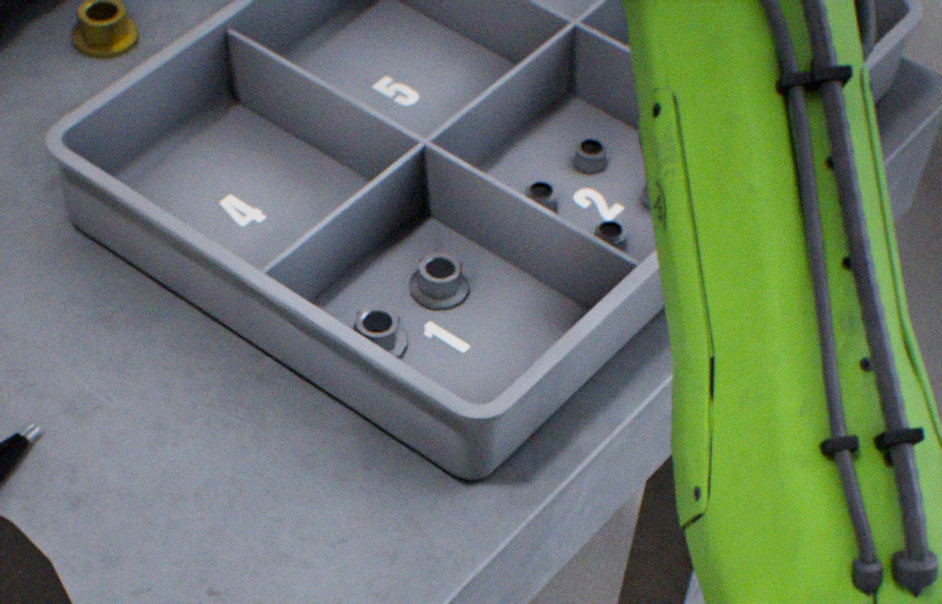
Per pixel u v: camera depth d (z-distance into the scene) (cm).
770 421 49.2
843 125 49.6
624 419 74.5
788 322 49.6
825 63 49.9
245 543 70.2
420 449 72.3
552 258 77.2
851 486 47.7
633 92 83.7
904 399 49.8
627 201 82.1
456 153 81.0
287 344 74.1
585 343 72.3
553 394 72.6
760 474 49.2
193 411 74.3
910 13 83.3
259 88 83.7
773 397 49.3
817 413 48.9
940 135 223.5
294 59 87.7
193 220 80.7
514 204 76.6
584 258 75.7
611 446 75.7
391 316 75.5
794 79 49.8
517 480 72.4
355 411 74.4
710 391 50.8
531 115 85.0
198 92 83.6
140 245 77.2
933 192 217.1
